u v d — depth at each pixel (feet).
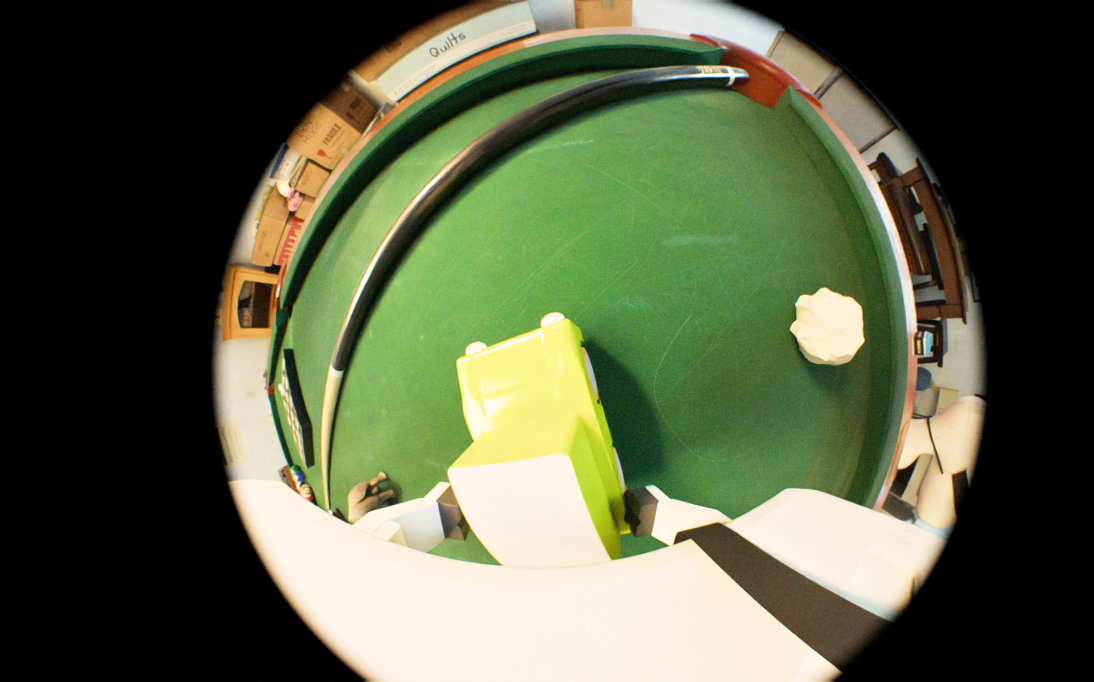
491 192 0.335
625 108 0.288
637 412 0.376
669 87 0.236
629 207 0.334
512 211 0.341
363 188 0.320
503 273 0.357
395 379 0.395
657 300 0.353
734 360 0.359
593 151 0.316
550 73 0.238
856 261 0.296
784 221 0.312
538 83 0.266
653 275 0.348
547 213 0.341
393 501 0.460
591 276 0.353
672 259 0.343
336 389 0.385
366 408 0.416
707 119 0.277
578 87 0.208
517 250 0.351
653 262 0.346
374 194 0.328
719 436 0.376
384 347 0.387
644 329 0.360
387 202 0.335
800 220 0.305
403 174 0.321
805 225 0.305
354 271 0.366
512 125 0.242
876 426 0.290
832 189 0.247
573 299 0.359
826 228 0.297
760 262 0.332
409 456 0.420
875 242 0.178
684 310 0.353
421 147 0.305
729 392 0.366
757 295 0.341
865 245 0.225
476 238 0.350
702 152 0.301
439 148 0.310
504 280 0.359
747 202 0.314
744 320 0.349
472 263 0.357
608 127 0.303
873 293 0.260
